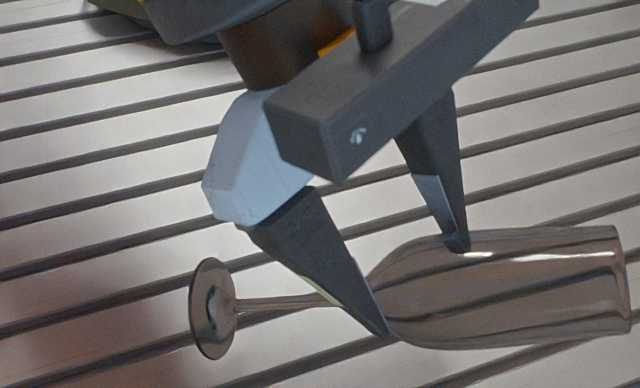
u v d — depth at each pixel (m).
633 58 0.600
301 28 0.256
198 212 0.472
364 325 0.324
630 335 0.437
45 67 0.546
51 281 0.433
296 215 0.276
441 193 0.337
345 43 0.227
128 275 0.440
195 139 0.512
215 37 0.566
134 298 0.443
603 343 0.433
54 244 0.450
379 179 0.515
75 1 0.597
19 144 0.498
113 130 0.512
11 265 0.438
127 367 0.403
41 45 0.561
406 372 0.412
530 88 0.568
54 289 0.430
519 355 0.431
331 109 0.197
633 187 0.511
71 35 0.571
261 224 0.276
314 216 0.282
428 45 0.217
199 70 0.556
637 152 0.545
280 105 0.206
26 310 0.421
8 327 0.417
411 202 0.489
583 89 0.572
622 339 0.435
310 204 0.280
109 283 0.435
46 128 0.516
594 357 0.426
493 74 0.576
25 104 0.521
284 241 0.274
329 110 0.197
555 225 0.497
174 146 0.506
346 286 0.300
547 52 0.602
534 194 0.501
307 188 0.285
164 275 0.441
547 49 0.600
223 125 0.280
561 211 0.493
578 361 0.424
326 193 0.504
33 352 0.405
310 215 0.280
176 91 0.540
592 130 0.544
